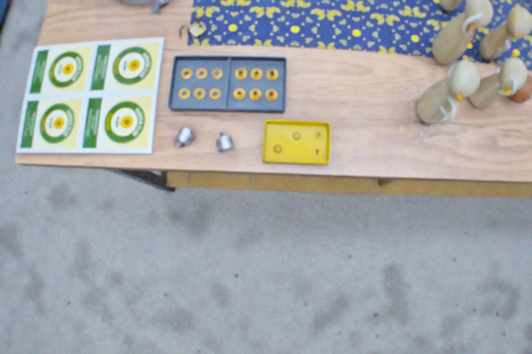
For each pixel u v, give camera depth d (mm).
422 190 1356
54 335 1367
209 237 1447
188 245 1441
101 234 1442
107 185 1475
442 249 1447
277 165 602
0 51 1579
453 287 1421
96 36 639
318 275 1428
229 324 1393
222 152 605
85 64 622
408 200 1478
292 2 650
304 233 1454
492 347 1378
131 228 1448
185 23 643
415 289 1420
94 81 616
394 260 1439
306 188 1354
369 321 1399
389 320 1400
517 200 1482
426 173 603
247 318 1398
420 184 1360
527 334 1385
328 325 1396
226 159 603
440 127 616
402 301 1412
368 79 628
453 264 1437
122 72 619
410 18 649
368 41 639
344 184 1357
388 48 637
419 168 604
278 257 1438
